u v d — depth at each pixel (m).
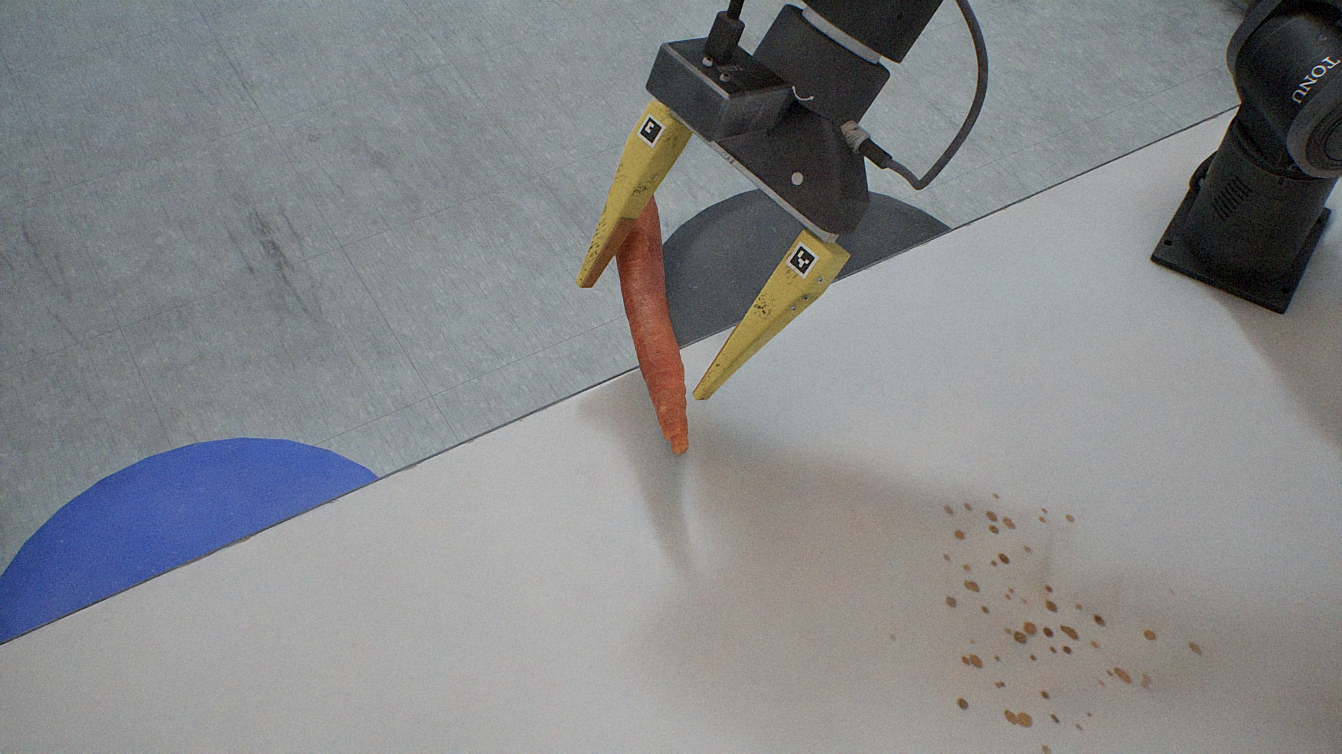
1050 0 2.219
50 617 0.915
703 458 0.671
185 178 1.882
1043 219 0.792
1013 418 0.693
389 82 2.034
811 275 0.591
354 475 1.006
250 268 1.771
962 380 0.709
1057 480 0.667
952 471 0.669
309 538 0.634
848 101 0.579
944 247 0.774
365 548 0.632
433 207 1.856
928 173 0.568
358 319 1.716
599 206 1.866
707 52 0.543
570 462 0.667
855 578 0.627
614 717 0.579
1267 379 0.714
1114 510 0.656
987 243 0.777
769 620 0.612
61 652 0.592
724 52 0.536
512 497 0.653
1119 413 0.696
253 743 0.567
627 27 2.141
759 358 0.715
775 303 0.602
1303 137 0.655
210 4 2.154
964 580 0.628
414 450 1.582
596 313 1.733
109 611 0.606
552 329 1.713
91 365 1.655
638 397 0.696
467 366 1.669
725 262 1.154
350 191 1.873
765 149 0.594
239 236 1.809
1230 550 0.643
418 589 0.618
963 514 0.653
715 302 1.123
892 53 0.573
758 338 0.611
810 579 0.626
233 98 2.000
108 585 0.932
